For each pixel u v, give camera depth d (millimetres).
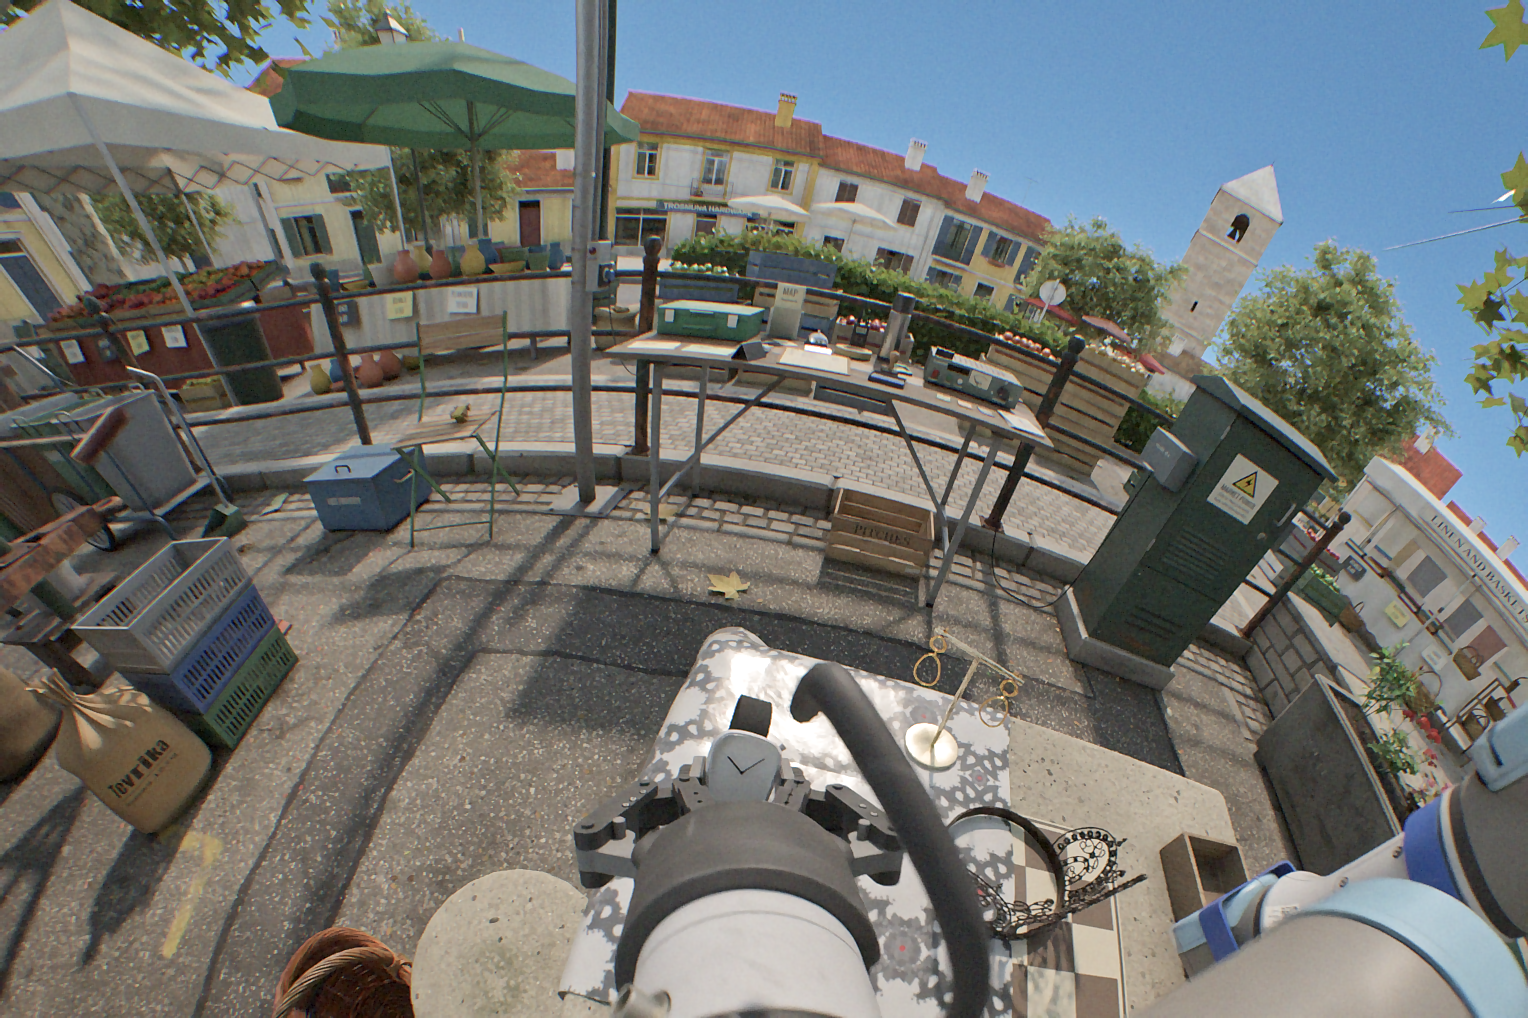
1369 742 1723
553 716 1246
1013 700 1780
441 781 1059
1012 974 439
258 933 705
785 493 2052
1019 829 521
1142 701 2048
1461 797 141
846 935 132
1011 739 583
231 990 619
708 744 464
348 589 1218
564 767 1188
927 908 448
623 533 1701
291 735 935
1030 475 1995
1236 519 1407
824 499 2085
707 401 2339
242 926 689
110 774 461
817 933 119
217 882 690
